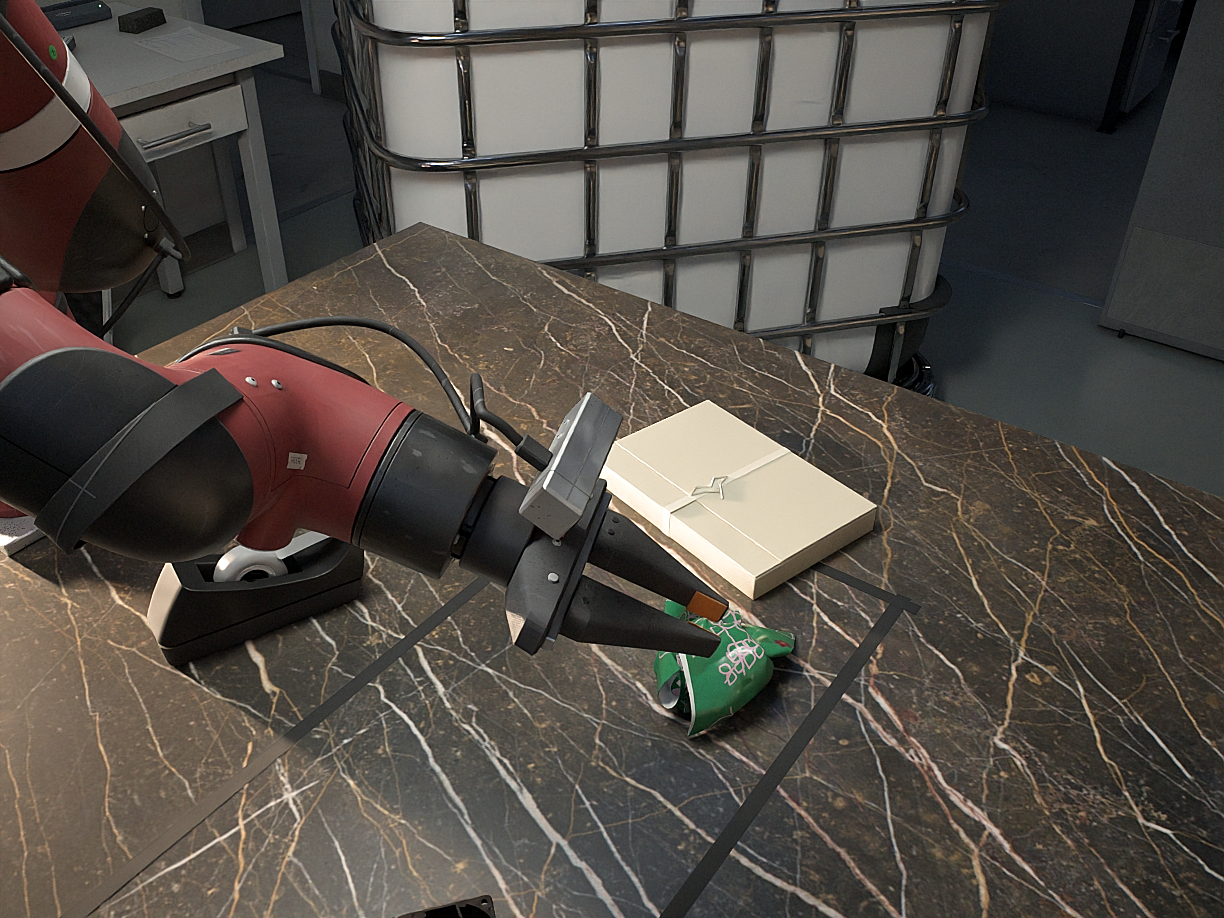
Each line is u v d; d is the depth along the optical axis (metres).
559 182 2.052
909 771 0.860
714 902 0.768
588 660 0.949
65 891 0.766
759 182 2.168
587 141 2.007
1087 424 2.675
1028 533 1.096
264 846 0.797
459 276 1.520
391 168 2.060
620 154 2.017
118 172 0.812
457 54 1.858
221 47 2.460
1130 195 3.816
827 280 2.343
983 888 0.780
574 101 1.973
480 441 0.629
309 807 0.825
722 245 2.186
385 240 1.607
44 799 0.826
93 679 0.922
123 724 0.885
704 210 2.168
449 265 1.546
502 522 0.605
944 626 0.989
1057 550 1.076
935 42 2.104
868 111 2.147
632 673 0.938
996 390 2.791
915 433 1.233
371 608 0.995
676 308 2.278
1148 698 0.925
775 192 2.190
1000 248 3.458
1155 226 2.842
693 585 0.644
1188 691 0.932
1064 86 4.407
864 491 1.146
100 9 2.601
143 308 3.057
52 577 1.021
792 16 1.962
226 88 2.468
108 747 0.866
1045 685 0.935
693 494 1.086
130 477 0.465
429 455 0.597
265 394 0.549
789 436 1.224
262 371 0.567
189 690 0.914
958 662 0.954
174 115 2.383
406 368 1.325
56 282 0.860
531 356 1.352
